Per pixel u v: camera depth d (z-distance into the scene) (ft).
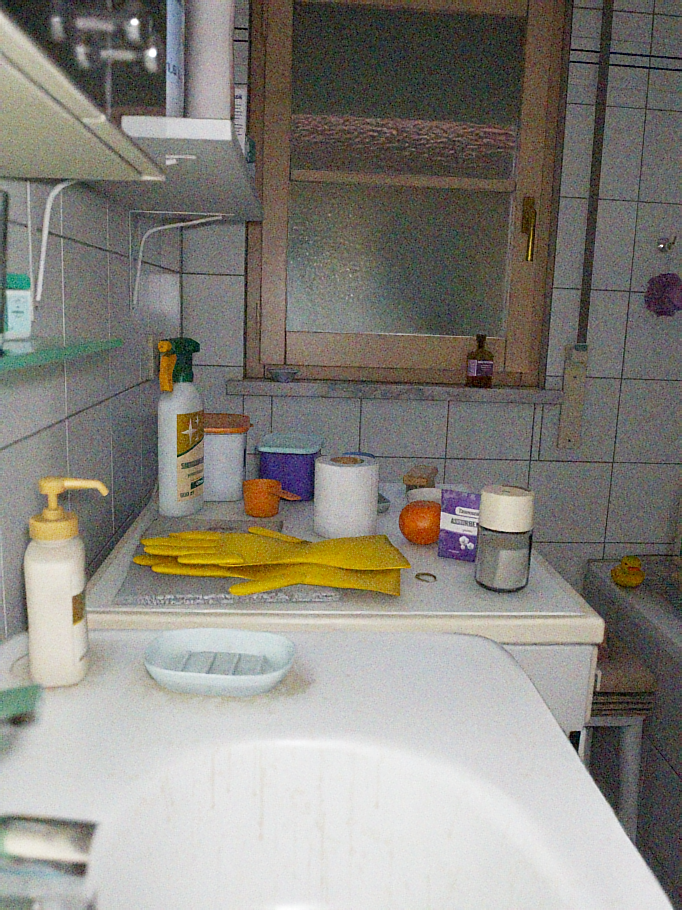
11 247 2.191
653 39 5.297
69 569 1.817
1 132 1.438
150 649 1.957
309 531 3.282
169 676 1.839
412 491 3.791
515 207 5.553
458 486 4.248
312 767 1.689
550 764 1.614
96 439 3.211
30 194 2.303
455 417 5.736
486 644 2.190
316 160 5.471
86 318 3.007
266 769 1.680
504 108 5.479
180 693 1.864
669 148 5.454
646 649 4.922
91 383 3.109
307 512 3.589
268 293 5.559
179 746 1.636
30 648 1.852
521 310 5.695
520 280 5.652
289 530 3.286
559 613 2.466
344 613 2.419
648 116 5.402
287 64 5.267
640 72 5.340
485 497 2.600
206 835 1.628
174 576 2.629
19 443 2.308
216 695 1.860
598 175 5.361
